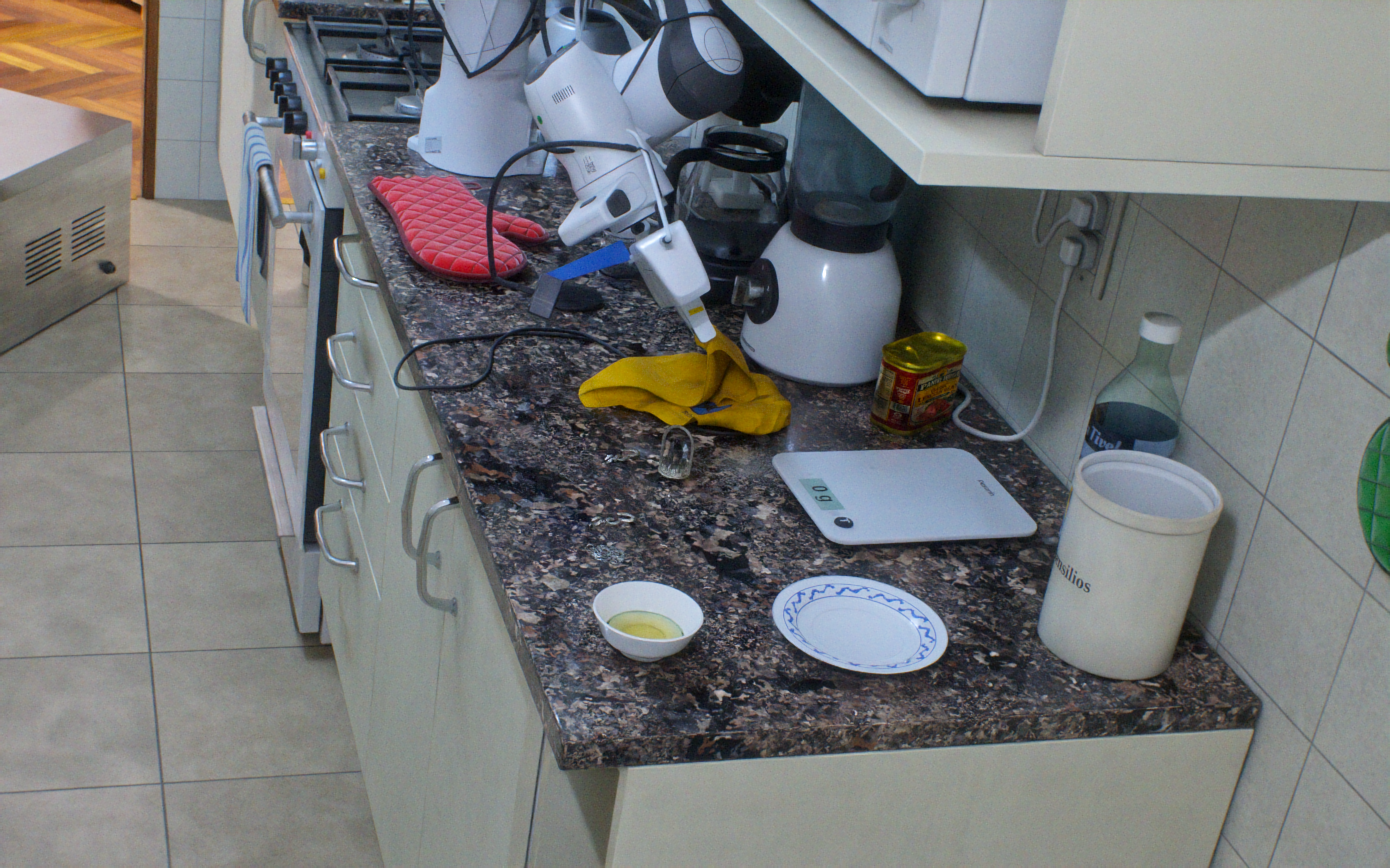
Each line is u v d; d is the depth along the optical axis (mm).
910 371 1997
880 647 1648
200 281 4317
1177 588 1630
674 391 2003
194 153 4691
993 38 1383
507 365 2050
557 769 1742
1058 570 1671
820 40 1545
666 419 1972
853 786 1579
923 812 1614
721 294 2269
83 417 3685
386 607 2417
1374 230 1539
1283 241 1652
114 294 4193
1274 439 1665
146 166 4661
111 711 2892
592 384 2004
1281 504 1656
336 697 3003
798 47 1541
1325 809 1601
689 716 1525
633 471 1877
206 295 4256
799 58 1540
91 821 2668
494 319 2151
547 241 2381
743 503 1851
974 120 1406
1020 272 2092
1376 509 1474
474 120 2528
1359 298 1557
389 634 2397
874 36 1473
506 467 1848
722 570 1734
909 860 1636
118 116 5193
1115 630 1640
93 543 3297
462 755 1990
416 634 2228
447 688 2061
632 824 1531
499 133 2543
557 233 2410
